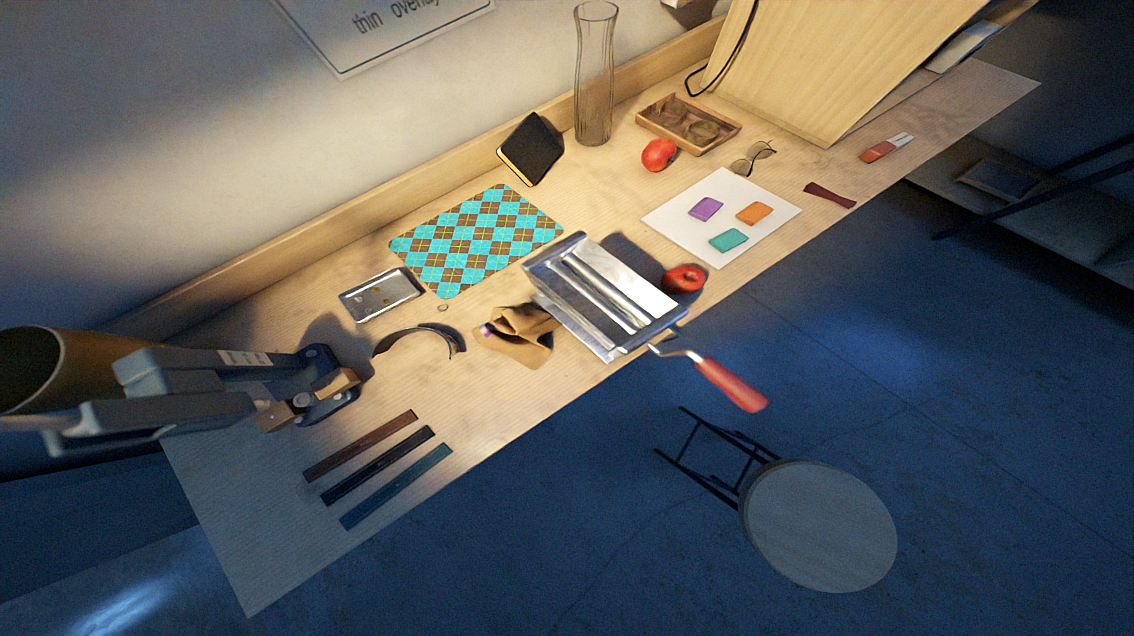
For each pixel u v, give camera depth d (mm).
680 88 592
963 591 984
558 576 1054
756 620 987
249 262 432
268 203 394
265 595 347
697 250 461
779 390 1223
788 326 1310
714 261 453
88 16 217
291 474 390
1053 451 1102
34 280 326
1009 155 1316
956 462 1107
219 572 1112
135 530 803
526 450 1197
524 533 1103
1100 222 1187
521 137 472
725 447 1164
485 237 494
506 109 474
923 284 1342
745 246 459
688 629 988
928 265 1371
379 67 338
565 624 1009
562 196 518
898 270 1370
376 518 368
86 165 277
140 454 704
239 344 456
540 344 396
